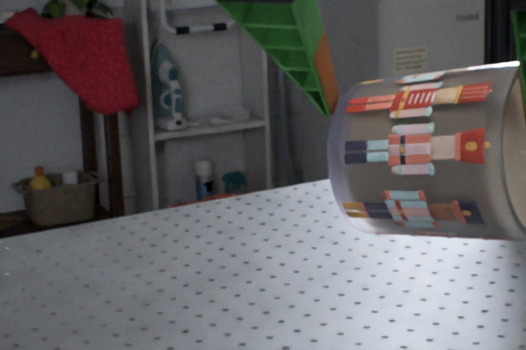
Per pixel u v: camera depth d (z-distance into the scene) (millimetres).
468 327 993
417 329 993
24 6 3703
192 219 1320
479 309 1031
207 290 1101
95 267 1175
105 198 3937
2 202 3800
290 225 1285
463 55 3593
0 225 3599
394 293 1076
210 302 1077
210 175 3949
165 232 1277
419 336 978
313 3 570
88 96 3430
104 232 1285
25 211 3773
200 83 3973
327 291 1087
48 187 3672
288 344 972
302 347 965
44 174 3837
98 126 3877
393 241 1225
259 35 575
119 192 3609
